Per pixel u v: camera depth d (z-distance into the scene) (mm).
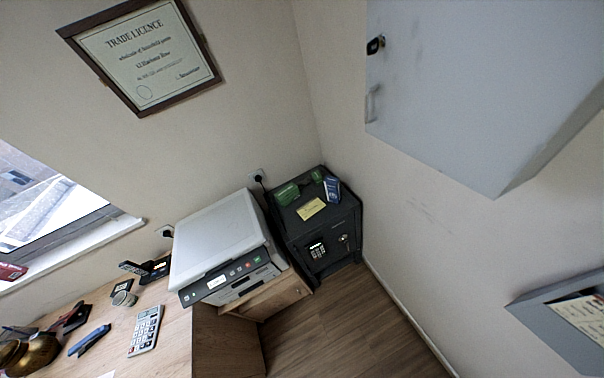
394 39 286
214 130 787
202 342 787
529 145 205
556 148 224
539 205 287
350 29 456
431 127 301
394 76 317
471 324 591
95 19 483
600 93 167
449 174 313
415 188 521
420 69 272
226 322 1015
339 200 880
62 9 465
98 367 764
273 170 1044
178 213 978
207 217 894
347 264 1371
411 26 255
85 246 877
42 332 895
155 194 863
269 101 800
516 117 204
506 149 226
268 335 1294
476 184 280
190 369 665
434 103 278
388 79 331
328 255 1103
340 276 1413
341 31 486
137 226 899
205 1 549
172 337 758
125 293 879
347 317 1231
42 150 615
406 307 1076
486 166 255
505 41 184
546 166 259
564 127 187
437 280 646
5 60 479
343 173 954
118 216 969
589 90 155
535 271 339
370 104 405
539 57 170
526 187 291
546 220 288
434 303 746
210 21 579
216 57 639
